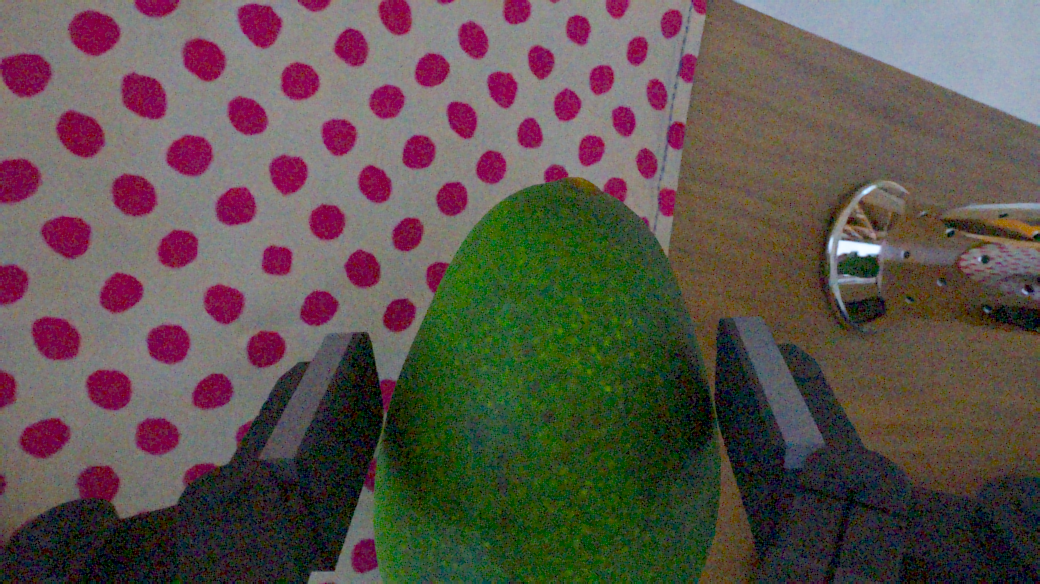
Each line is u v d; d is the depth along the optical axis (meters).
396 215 0.164
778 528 0.102
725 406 0.128
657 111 0.199
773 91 0.221
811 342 0.241
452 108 0.169
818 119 0.232
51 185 0.132
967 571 0.083
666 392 0.124
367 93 0.158
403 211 0.165
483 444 0.118
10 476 0.133
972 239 0.206
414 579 0.124
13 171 0.129
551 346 0.121
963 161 0.274
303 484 0.103
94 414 0.138
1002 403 0.304
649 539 0.118
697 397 0.131
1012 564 0.079
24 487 0.134
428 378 0.129
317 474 0.106
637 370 0.123
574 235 0.131
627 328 0.125
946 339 0.279
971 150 0.276
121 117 0.136
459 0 0.166
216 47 0.143
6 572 0.085
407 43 0.162
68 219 0.133
